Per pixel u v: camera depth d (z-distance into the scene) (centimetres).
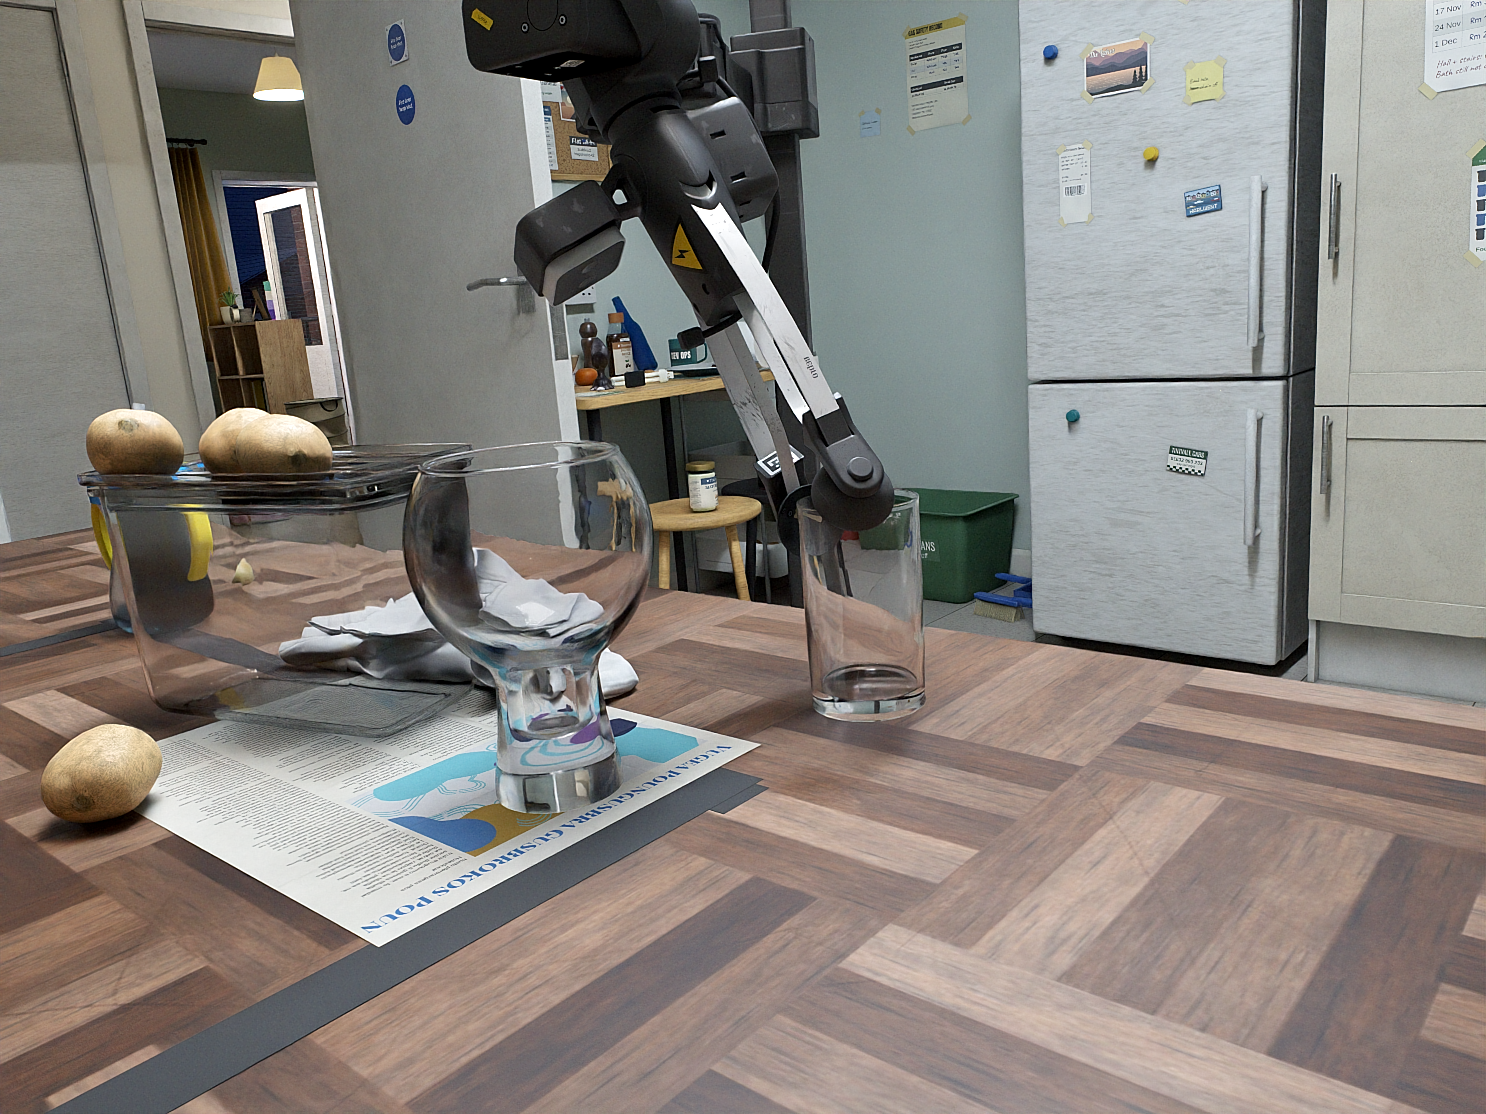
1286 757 49.1
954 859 42.7
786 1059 32.2
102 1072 34.1
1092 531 275.4
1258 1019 32.3
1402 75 217.1
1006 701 58.3
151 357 388.0
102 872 47.3
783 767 52.3
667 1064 32.4
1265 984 33.9
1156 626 269.9
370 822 49.9
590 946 38.8
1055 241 265.7
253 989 37.8
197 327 397.1
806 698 61.1
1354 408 234.6
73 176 365.6
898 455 383.5
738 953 37.7
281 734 61.9
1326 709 54.0
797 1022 33.8
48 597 102.3
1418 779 46.1
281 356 744.5
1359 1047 30.9
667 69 57.0
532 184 211.3
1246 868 40.4
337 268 278.9
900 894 40.5
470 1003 36.1
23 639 87.7
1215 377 249.6
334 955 39.5
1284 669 263.3
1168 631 268.2
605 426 340.2
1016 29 325.1
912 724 56.2
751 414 62.6
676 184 55.3
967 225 348.5
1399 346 227.3
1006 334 347.8
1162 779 48.0
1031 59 260.1
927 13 342.0
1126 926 37.4
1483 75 208.7
